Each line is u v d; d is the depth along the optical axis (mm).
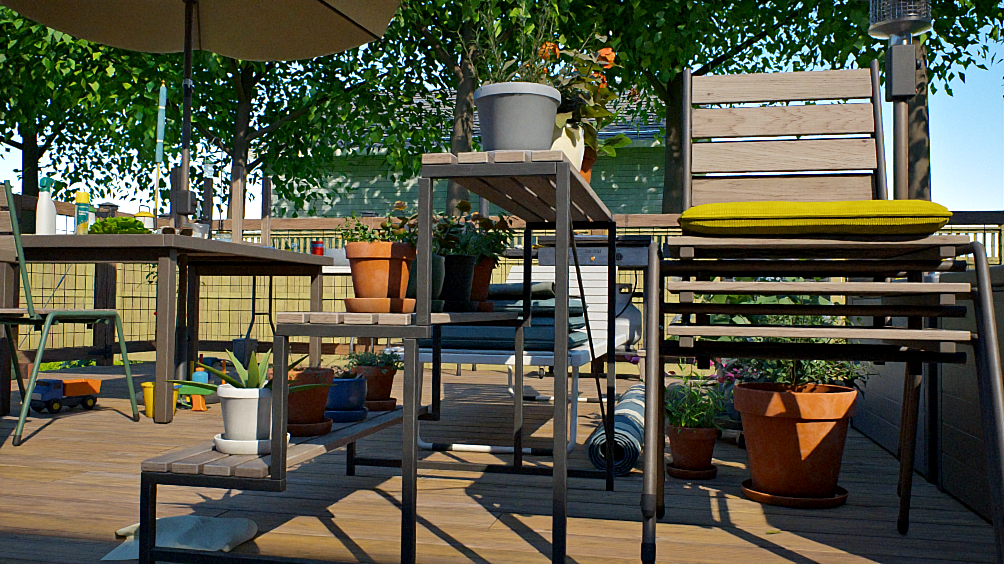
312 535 1707
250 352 6465
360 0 4214
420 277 1336
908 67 3790
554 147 1734
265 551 1590
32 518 1807
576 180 1488
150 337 12035
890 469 2497
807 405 1963
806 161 1772
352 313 1362
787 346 1651
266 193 4670
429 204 1337
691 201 1820
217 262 4771
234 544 1595
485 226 2035
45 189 3515
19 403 3836
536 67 1560
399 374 5720
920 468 2381
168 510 1893
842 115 1787
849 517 1907
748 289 1357
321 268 4609
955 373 2071
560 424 1281
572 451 2742
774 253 1552
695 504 2017
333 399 1936
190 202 3997
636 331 5535
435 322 1493
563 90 1719
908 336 1303
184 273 4007
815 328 1352
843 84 1808
